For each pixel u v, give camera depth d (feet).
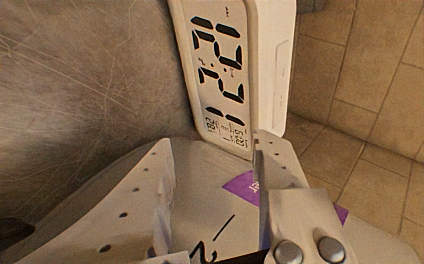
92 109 0.455
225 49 0.496
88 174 0.496
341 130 3.470
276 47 0.488
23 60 0.389
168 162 0.283
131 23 0.458
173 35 0.535
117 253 0.171
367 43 2.683
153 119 0.576
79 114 0.444
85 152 0.475
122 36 0.452
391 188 2.692
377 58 2.719
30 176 0.439
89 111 0.453
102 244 0.176
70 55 0.412
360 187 2.637
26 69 0.392
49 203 0.473
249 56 0.478
